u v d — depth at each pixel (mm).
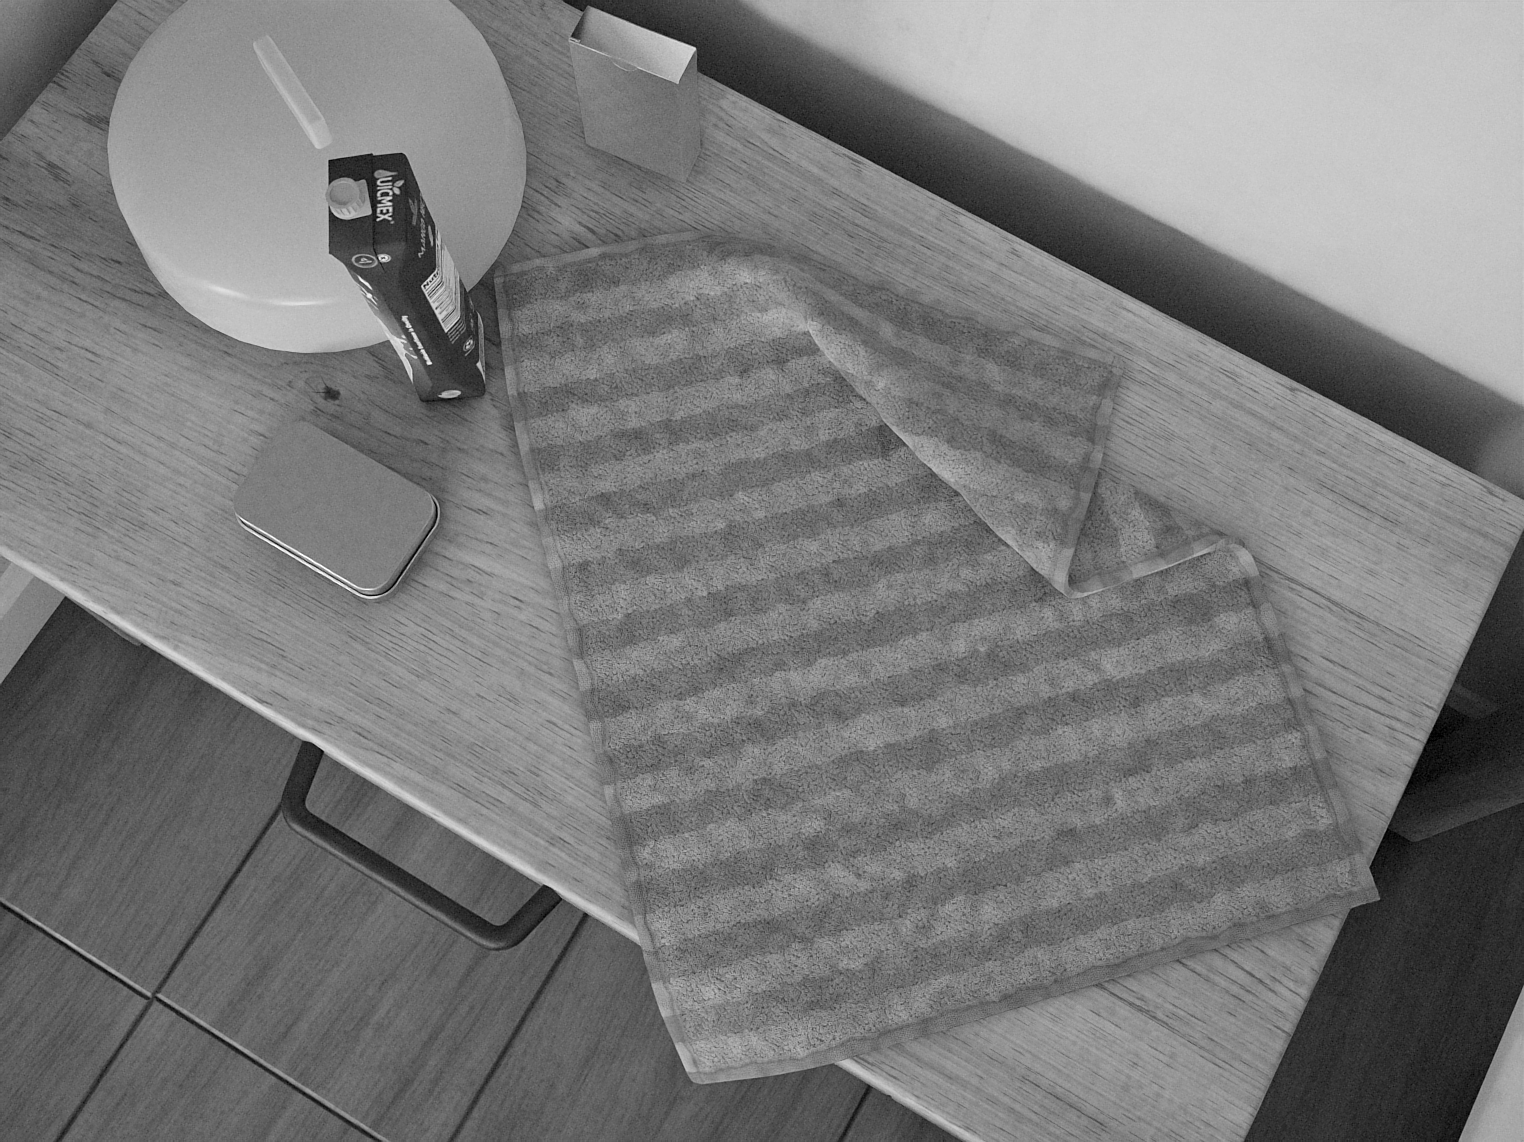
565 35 924
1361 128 771
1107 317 877
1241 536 841
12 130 901
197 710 1274
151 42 859
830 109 1001
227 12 851
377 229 705
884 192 897
